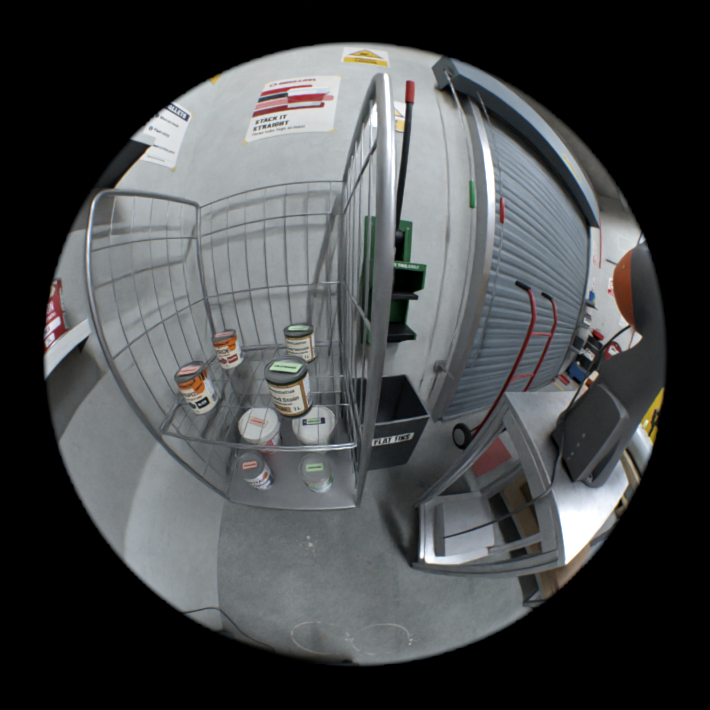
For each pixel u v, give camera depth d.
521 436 0.235
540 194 0.454
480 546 0.329
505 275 0.789
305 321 0.838
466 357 0.992
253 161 0.390
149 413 0.353
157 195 0.157
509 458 0.893
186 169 0.259
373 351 0.238
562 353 1.374
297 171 0.473
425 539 0.487
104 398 0.141
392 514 0.723
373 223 0.641
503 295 0.843
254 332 0.820
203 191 0.395
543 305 0.925
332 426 0.876
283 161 0.429
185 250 0.524
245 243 0.570
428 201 0.604
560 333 1.169
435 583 0.302
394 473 0.960
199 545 0.270
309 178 0.503
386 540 0.587
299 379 0.399
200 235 0.491
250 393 1.004
